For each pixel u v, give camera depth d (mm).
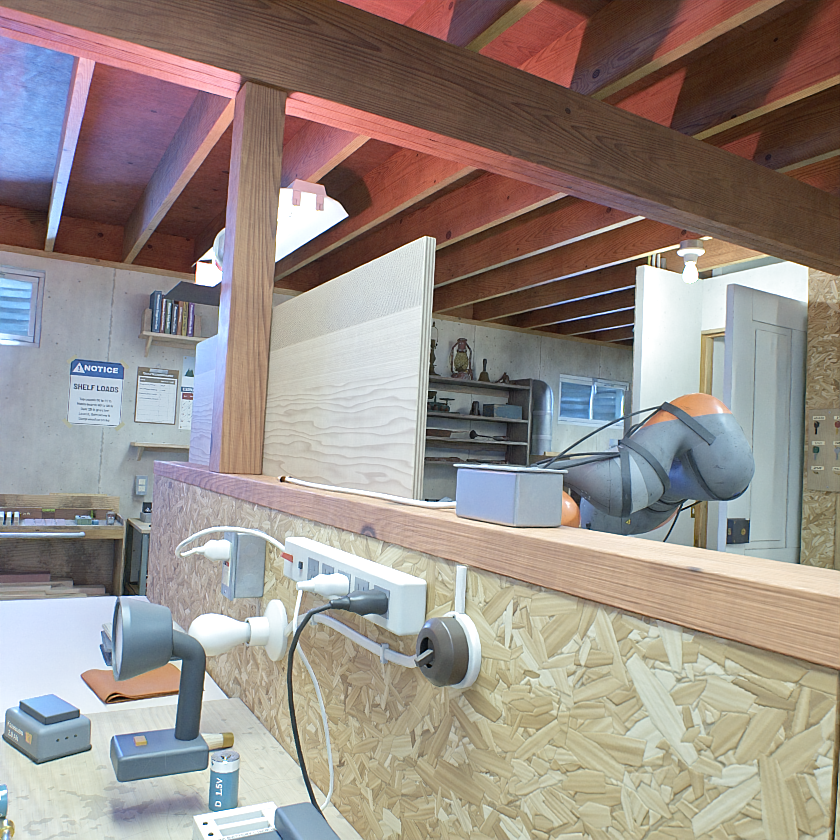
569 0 1897
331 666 905
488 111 1772
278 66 1505
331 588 787
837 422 2631
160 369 4161
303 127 2747
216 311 4330
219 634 1013
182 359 4228
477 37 1694
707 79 2103
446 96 1712
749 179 2274
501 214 2986
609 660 498
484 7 1674
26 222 3917
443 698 677
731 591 415
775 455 2745
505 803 585
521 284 4191
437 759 678
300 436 1318
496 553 617
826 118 2195
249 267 1487
